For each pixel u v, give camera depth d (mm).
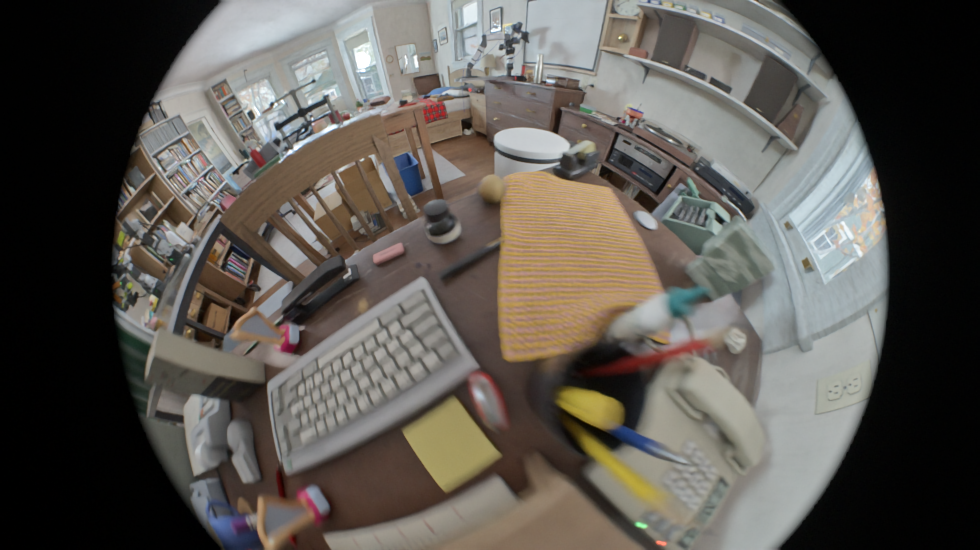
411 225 301
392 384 149
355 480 103
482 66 1547
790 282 134
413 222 305
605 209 333
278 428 98
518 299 229
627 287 237
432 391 153
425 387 155
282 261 298
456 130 2268
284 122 421
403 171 1283
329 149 266
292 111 1687
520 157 616
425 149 1049
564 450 139
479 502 103
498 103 1531
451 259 263
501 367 188
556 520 53
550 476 90
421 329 183
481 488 115
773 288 198
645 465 99
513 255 264
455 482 115
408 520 83
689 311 103
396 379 152
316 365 151
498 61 1538
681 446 99
